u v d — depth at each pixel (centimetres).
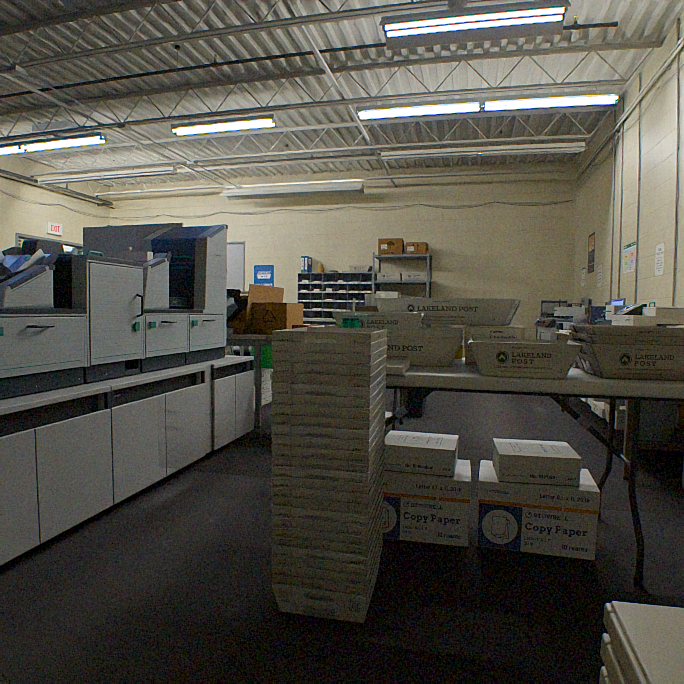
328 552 146.3
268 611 155.9
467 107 473.3
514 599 163.4
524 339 198.8
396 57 488.4
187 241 325.6
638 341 169.6
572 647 138.4
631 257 521.0
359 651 137.4
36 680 121.5
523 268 830.4
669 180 419.7
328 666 131.2
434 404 516.2
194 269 324.8
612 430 212.8
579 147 591.0
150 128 682.1
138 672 126.6
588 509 189.0
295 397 146.2
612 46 442.4
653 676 29.6
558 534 192.9
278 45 468.1
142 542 200.6
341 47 427.7
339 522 145.1
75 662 129.0
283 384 146.5
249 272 948.8
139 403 241.5
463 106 473.1
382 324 208.3
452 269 858.5
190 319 305.3
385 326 208.2
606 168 623.1
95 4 398.3
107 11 397.5
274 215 931.0
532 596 165.1
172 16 412.0
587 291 717.7
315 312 918.9
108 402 219.9
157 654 133.9
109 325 235.2
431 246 865.0
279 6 399.5
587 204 725.8
